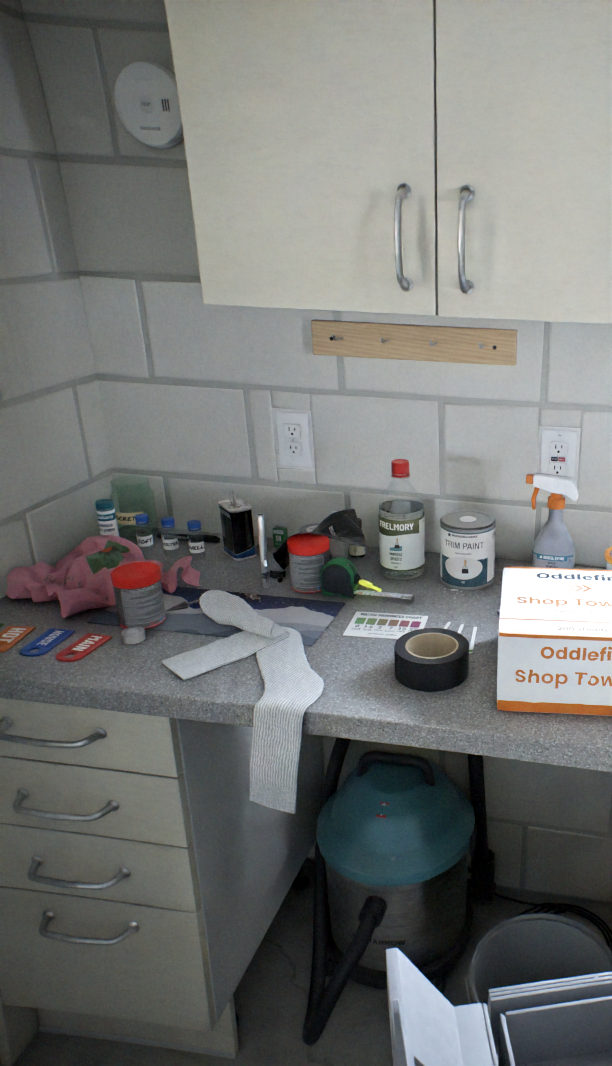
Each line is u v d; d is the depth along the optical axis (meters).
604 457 1.633
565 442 1.633
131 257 1.654
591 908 2.038
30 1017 1.711
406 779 1.737
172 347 1.709
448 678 1.256
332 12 1.155
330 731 1.210
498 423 1.646
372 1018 1.760
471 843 1.759
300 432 1.726
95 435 1.772
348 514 1.666
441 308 1.275
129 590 1.382
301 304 1.312
